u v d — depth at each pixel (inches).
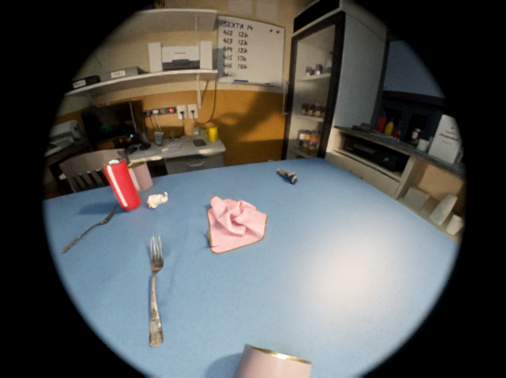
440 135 15.20
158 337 5.02
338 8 19.86
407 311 5.55
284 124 57.99
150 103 37.43
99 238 9.75
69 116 27.12
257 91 47.49
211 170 22.91
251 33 35.43
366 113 38.02
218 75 40.17
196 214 13.81
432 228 11.50
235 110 48.72
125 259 8.66
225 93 44.45
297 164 26.41
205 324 6.09
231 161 58.69
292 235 11.94
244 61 40.17
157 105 38.63
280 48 40.68
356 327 5.62
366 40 24.79
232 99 46.31
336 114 34.60
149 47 21.81
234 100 46.72
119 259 8.54
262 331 5.97
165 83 35.88
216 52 36.26
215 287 8.00
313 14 26.55
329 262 9.57
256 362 3.38
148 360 4.02
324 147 39.11
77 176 17.24
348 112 35.54
